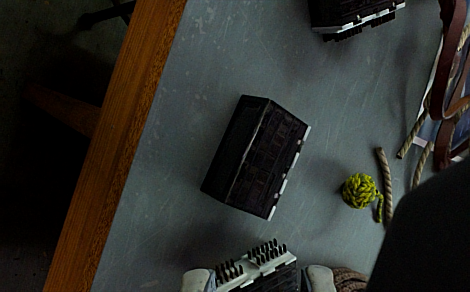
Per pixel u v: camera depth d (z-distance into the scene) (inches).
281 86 14.46
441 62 16.51
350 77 16.66
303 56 14.72
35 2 37.89
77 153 44.26
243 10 12.62
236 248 15.27
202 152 13.13
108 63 43.69
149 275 13.15
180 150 12.60
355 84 16.98
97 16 37.90
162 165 12.34
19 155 40.68
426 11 18.73
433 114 17.80
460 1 16.77
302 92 15.19
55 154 42.85
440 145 22.16
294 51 14.39
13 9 36.95
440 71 16.58
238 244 15.28
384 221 21.55
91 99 43.62
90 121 20.91
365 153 18.78
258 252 15.39
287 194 16.22
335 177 17.87
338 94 16.48
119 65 16.79
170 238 13.27
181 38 11.59
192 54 11.95
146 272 13.04
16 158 40.58
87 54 42.10
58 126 42.27
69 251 16.37
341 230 19.28
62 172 43.81
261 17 13.11
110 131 15.85
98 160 16.14
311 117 15.87
